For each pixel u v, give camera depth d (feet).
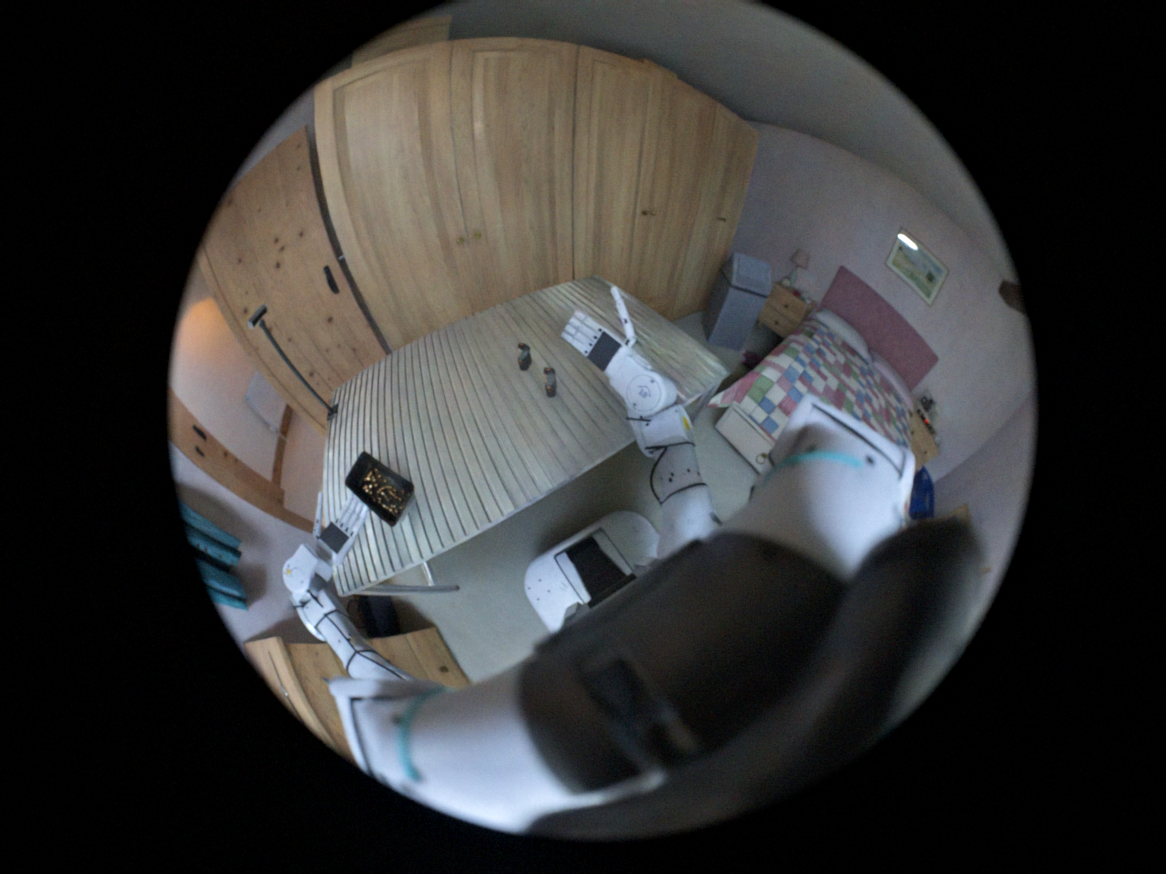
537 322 2.875
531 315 2.971
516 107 1.299
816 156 2.716
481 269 2.890
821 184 3.310
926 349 2.668
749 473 4.334
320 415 3.112
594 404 2.176
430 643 1.840
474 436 1.890
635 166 2.798
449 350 2.532
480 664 2.073
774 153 3.745
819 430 0.423
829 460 0.296
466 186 1.886
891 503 0.185
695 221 4.453
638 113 1.936
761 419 3.559
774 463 0.585
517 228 2.753
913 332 2.961
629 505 3.940
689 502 1.184
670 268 5.246
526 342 2.632
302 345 2.090
